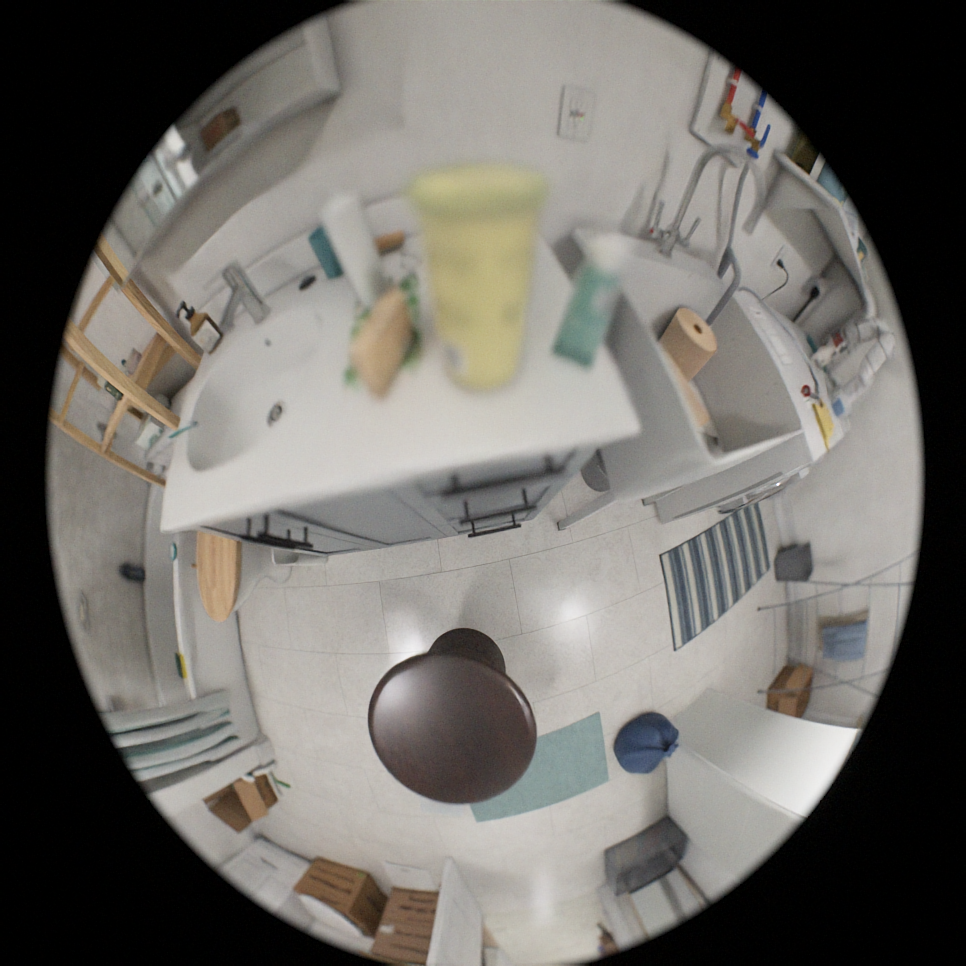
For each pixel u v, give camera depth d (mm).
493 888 415
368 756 768
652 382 364
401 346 296
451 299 183
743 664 800
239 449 429
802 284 363
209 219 166
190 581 644
